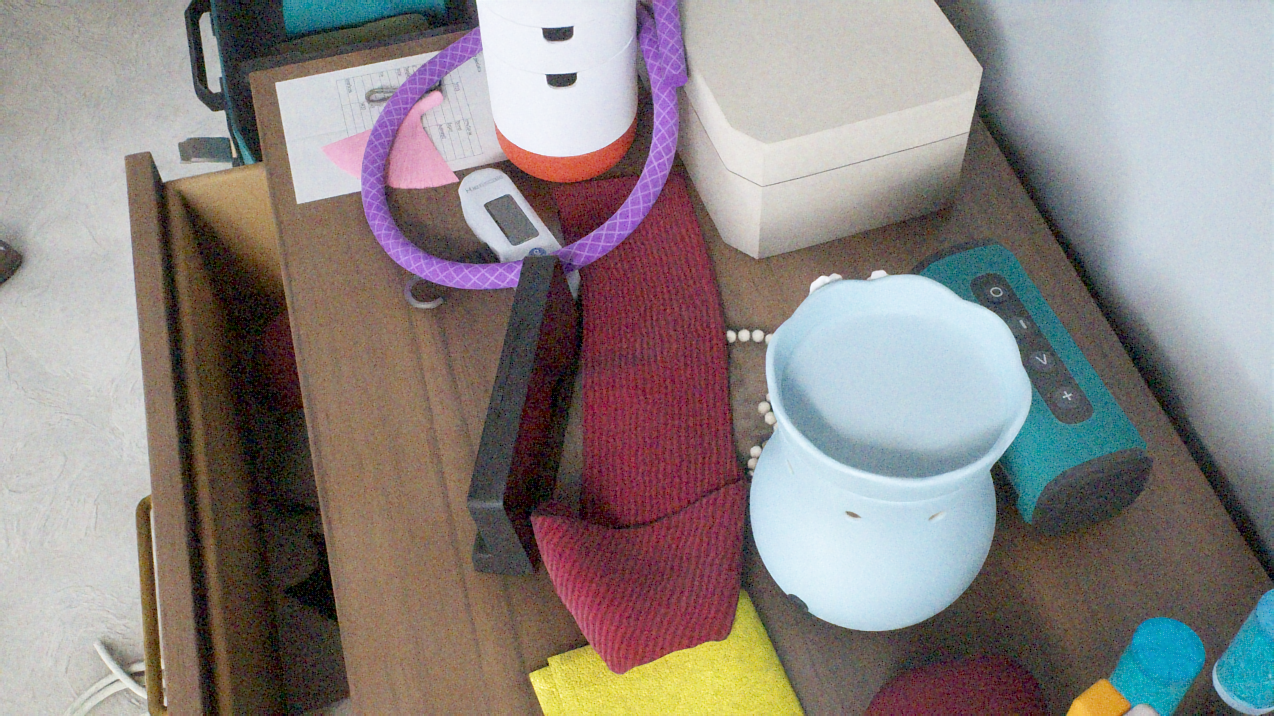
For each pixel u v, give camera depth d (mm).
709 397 842
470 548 791
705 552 764
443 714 732
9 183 2167
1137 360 902
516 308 804
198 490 871
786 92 866
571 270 867
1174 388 866
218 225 1070
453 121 1002
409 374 866
